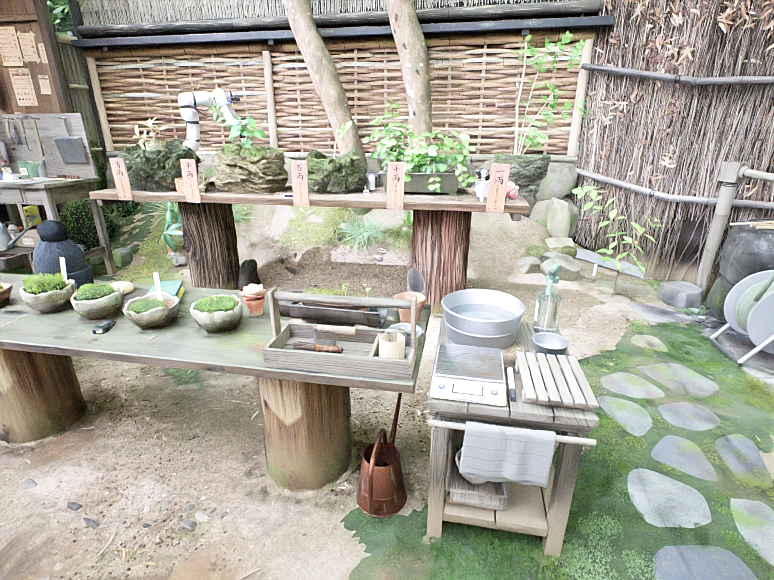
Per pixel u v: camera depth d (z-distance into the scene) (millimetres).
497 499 1090
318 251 3230
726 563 1082
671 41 2703
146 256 3495
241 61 3558
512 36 3100
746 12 2433
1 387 1406
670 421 1606
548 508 1086
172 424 1598
